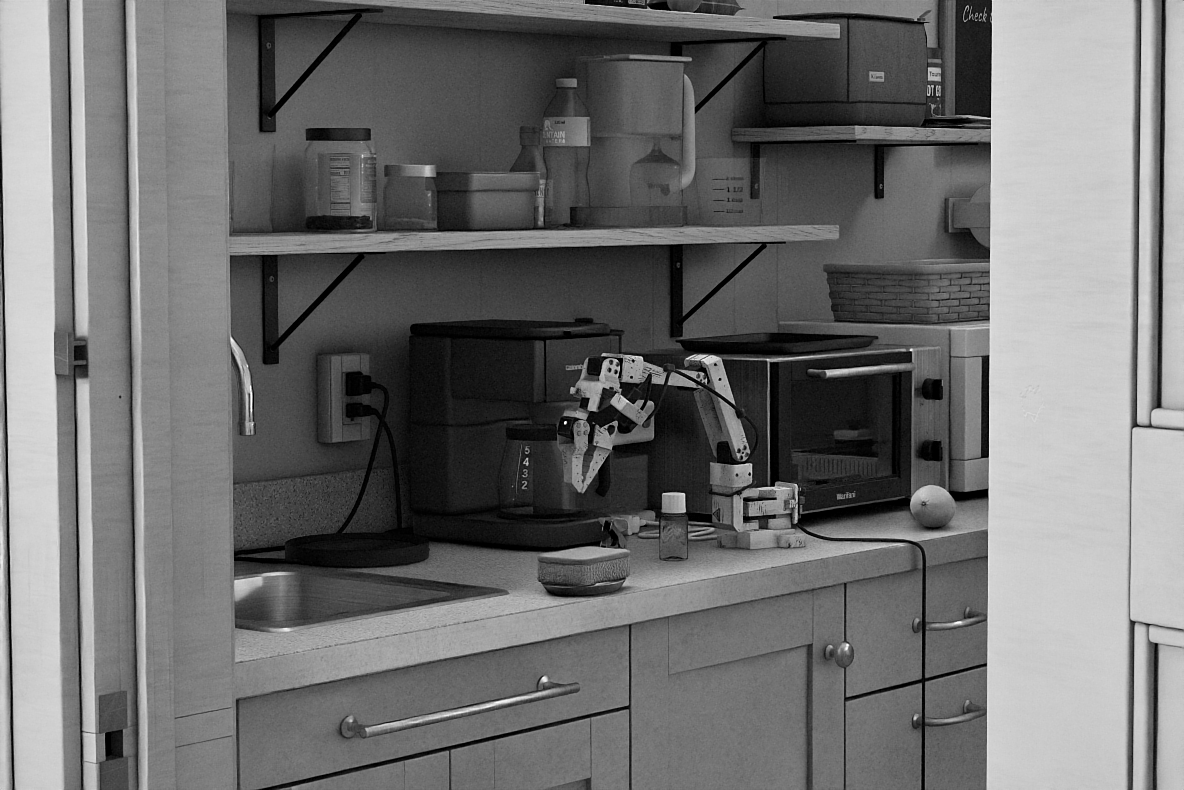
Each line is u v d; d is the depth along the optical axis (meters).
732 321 4.329
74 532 2.076
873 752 3.622
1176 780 1.404
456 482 3.619
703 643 3.329
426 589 3.207
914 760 3.699
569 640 3.136
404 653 2.889
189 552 2.144
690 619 3.307
